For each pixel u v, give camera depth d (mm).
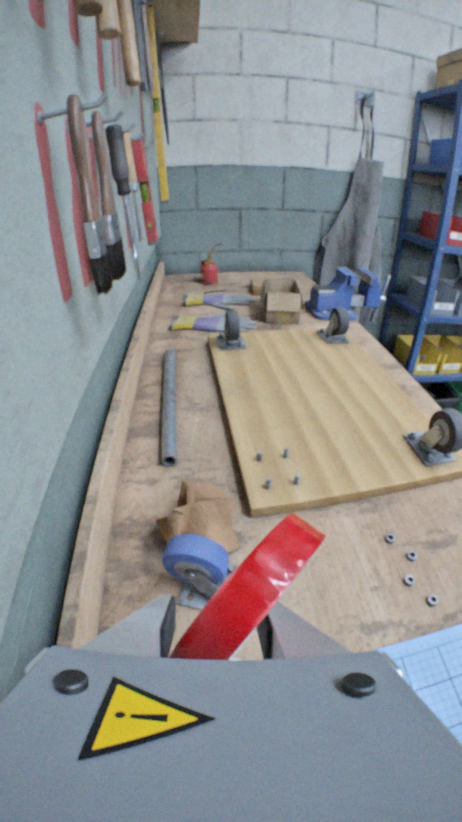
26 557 286
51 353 310
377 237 1554
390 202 1489
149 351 936
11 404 232
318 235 1574
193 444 634
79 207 377
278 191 1434
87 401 520
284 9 947
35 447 267
